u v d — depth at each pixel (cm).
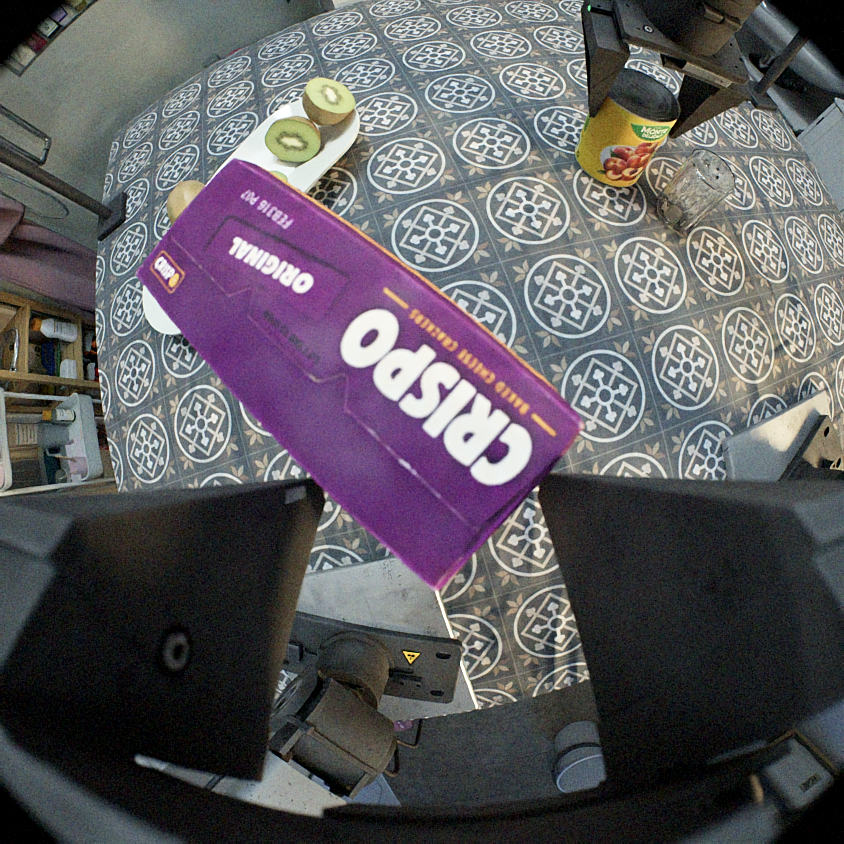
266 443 32.3
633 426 28.3
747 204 26.0
